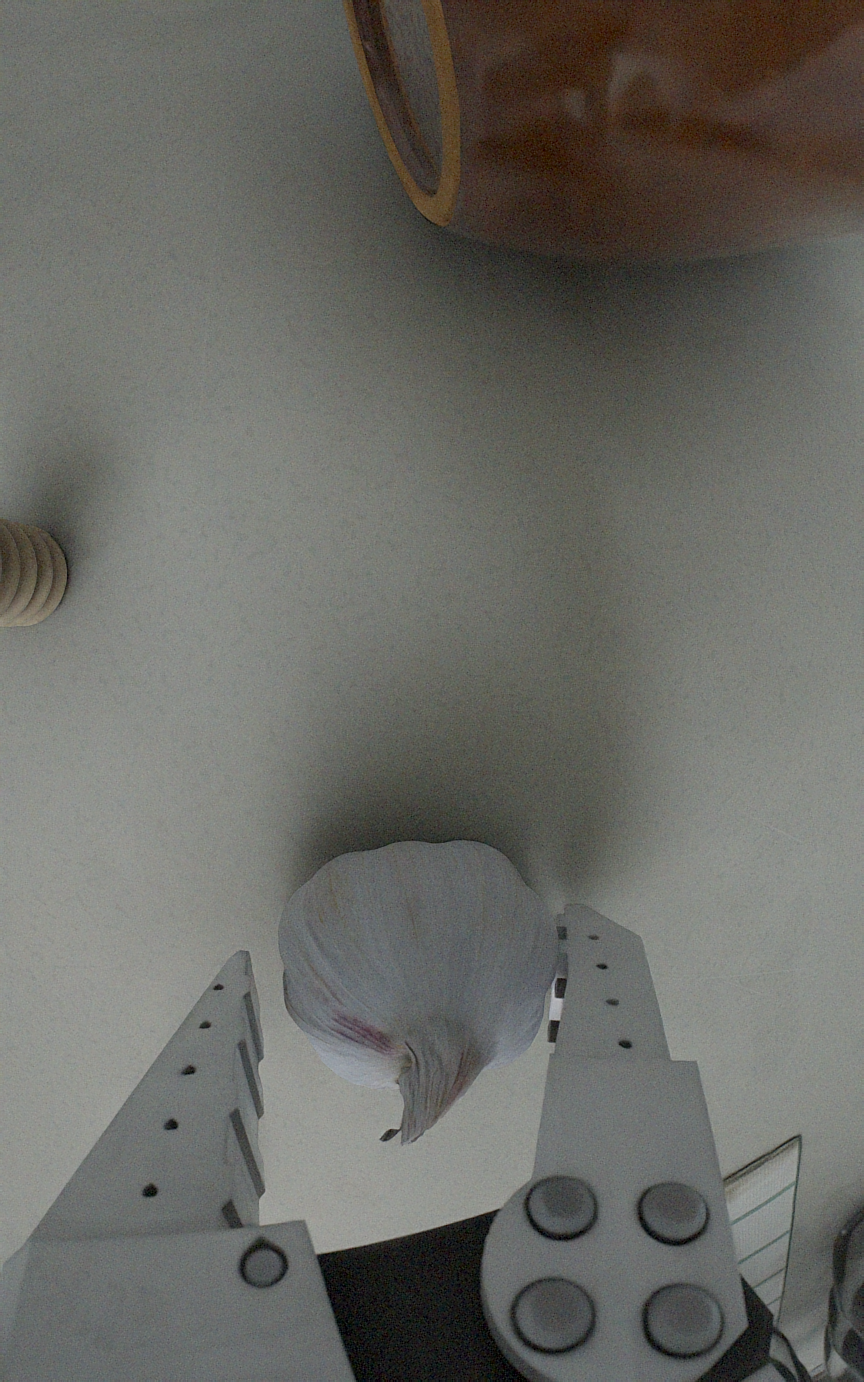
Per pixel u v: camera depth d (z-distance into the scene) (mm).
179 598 99
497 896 85
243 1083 68
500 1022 77
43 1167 110
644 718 118
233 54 80
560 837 119
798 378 114
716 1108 145
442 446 103
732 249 70
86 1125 111
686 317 107
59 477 91
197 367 93
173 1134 51
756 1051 143
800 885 134
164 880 106
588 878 122
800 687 125
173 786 104
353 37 63
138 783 102
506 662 111
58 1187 112
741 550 117
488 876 87
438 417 102
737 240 66
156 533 97
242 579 101
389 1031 73
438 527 105
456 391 102
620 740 118
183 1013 111
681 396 109
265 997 113
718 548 116
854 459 119
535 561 109
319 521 101
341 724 108
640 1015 72
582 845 120
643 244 67
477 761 113
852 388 117
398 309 98
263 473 98
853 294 113
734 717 122
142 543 96
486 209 64
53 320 86
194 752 104
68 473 92
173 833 105
